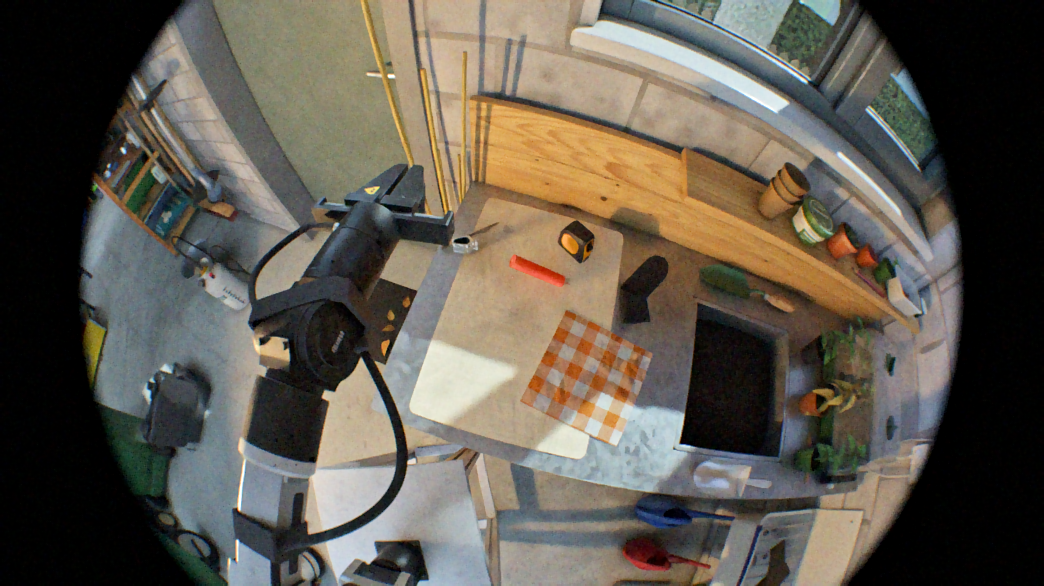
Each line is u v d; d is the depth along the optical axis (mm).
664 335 636
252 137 955
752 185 501
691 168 494
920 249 340
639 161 565
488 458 1257
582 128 542
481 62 507
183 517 785
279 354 166
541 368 588
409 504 470
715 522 1114
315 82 782
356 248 229
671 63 373
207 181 967
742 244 647
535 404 560
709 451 536
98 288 1217
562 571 1044
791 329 665
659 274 693
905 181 340
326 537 124
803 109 401
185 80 573
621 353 613
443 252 678
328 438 1211
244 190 1310
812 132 361
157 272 1416
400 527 448
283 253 1578
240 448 133
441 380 566
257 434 137
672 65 375
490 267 669
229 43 596
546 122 554
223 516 896
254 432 137
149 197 1164
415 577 384
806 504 665
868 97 280
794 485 490
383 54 669
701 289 690
